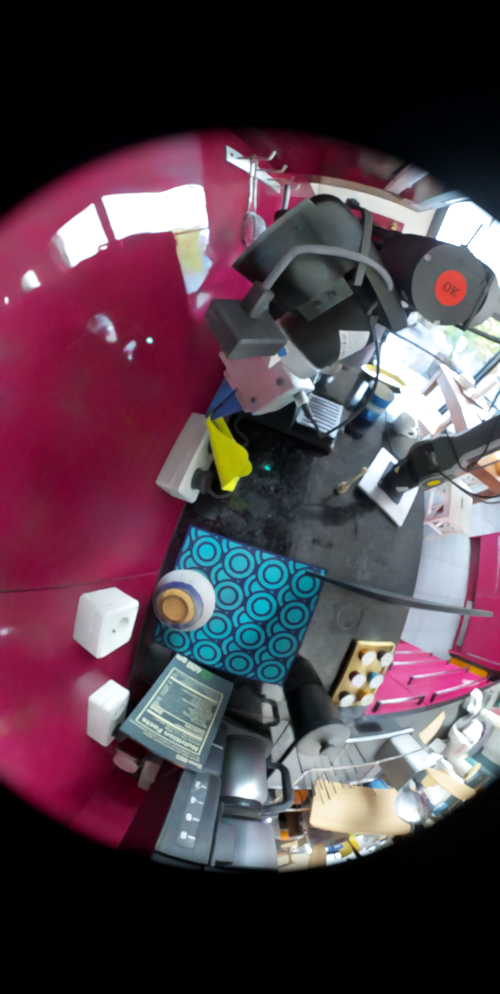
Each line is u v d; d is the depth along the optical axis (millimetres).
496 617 535
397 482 333
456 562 1097
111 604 170
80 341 79
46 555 107
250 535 370
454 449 195
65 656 118
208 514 384
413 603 107
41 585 100
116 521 199
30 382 60
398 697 305
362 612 314
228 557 355
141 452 210
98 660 178
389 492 370
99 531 173
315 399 407
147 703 167
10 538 72
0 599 58
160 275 97
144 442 208
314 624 314
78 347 80
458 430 732
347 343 91
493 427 118
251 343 72
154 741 112
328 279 53
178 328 169
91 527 160
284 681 279
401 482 322
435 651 872
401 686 365
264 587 337
